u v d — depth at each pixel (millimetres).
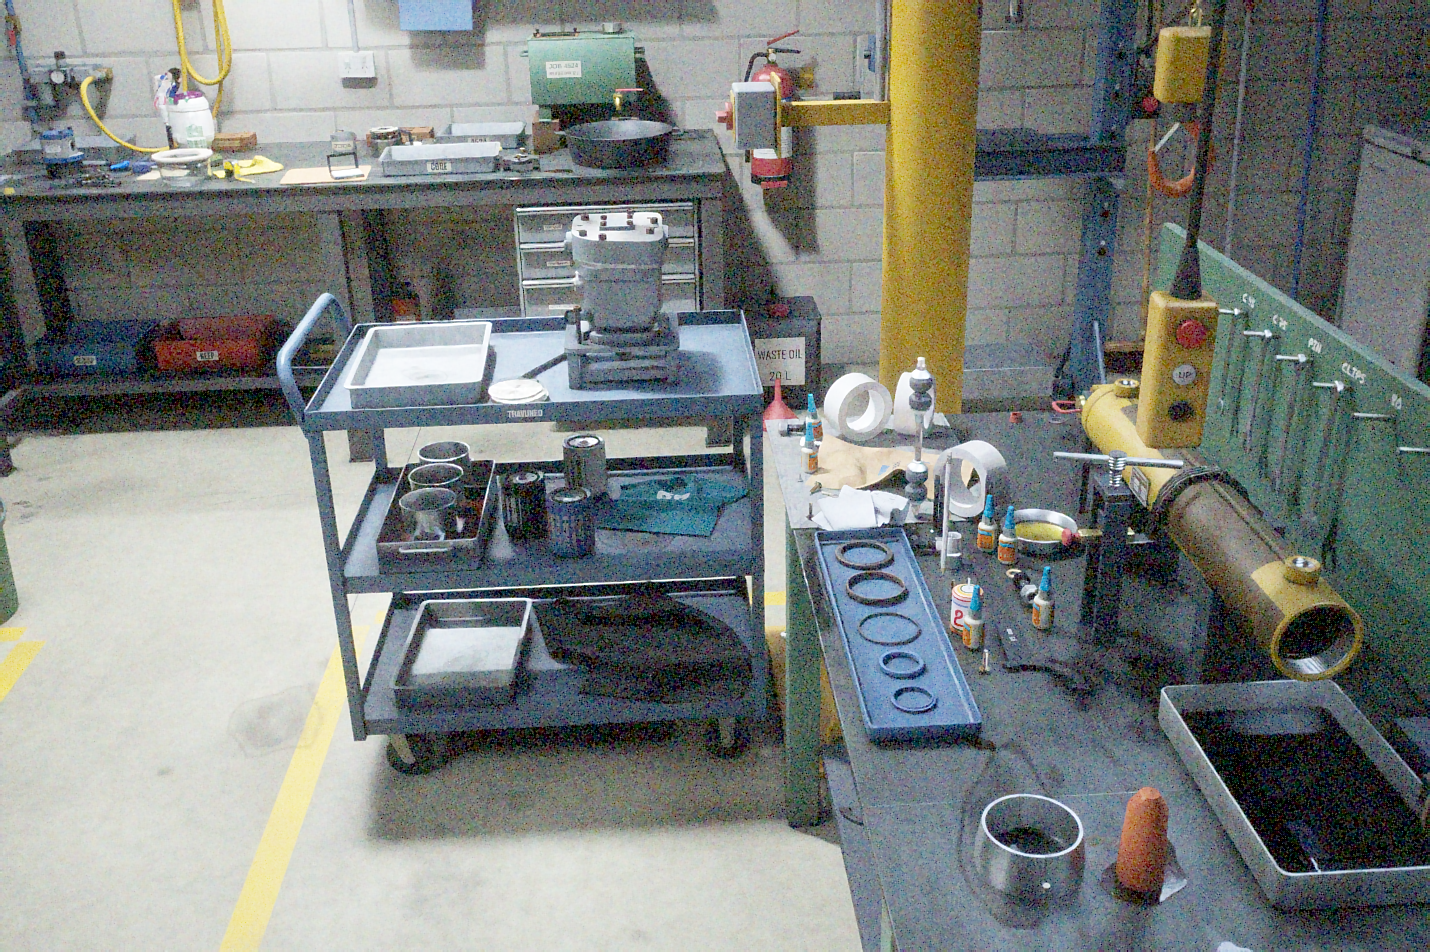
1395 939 1240
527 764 2888
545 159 4313
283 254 4877
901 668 1672
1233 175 4881
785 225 4937
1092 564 1734
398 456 4444
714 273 4225
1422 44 4806
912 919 1277
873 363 5170
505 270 4946
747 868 2571
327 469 2530
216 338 4860
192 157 4015
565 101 4428
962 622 1735
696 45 4670
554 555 2752
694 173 4081
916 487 2043
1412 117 4907
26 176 4250
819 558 1928
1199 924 1263
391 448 4507
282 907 2502
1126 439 1830
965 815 1415
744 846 2630
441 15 4475
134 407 4916
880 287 5049
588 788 2807
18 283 4865
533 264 4207
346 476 4304
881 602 1813
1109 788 1451
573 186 4088
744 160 4836
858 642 1730
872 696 1617
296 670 3253
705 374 2715
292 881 2567
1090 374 4486
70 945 2425
